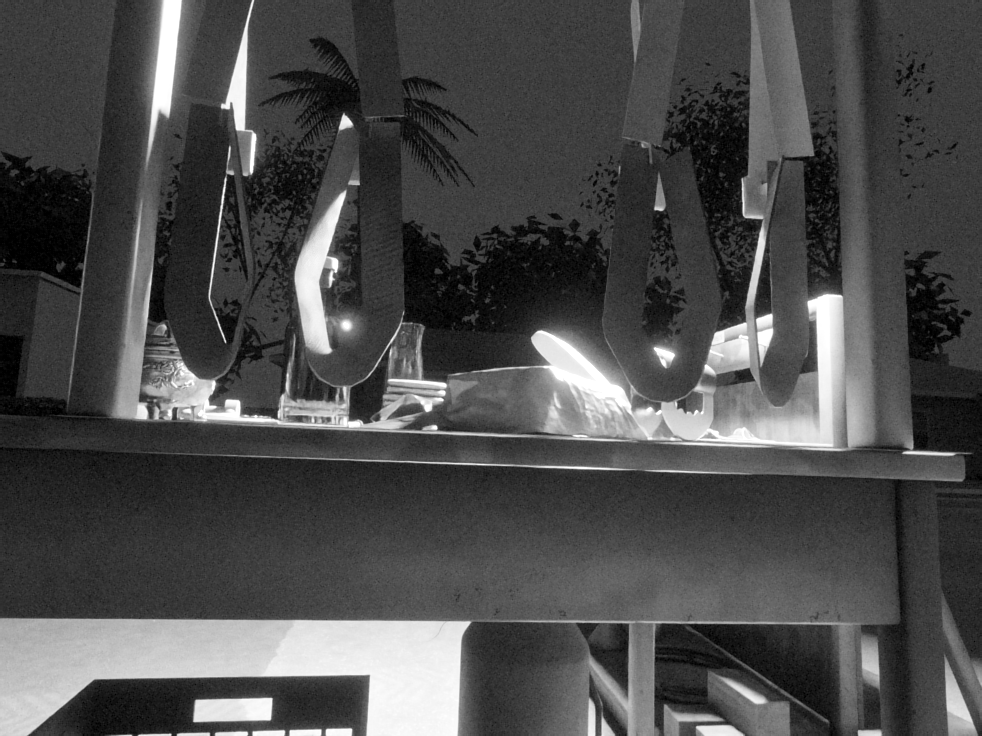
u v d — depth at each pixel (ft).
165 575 1.584
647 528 1.744
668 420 2.189
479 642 2.833
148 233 1.667
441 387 3.251
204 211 1.976
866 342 1.828
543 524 1.711
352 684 2.960
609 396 2.591
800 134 2.177
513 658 2.710
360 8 2.036
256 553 1.616
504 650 2.740
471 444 1.633
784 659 6.182
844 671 5.124
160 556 1.588
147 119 1.640
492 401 2.372
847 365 1.903
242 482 1.633
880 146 1.883
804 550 1.790
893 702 1.817
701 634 7.905
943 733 1.757
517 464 1.648
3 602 1.534
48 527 1.566
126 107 1.632
